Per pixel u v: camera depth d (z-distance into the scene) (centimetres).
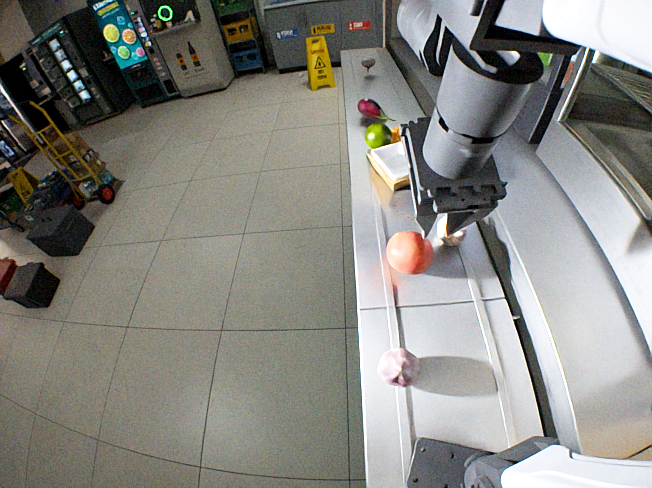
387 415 33.0
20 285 132.4
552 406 30.2
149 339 129.1
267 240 162.4
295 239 160.7
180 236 172.7
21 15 190.7
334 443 96.0
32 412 101.1
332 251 152.7
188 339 128.0
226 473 90.3
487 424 30.4
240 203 185.7
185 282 149.5
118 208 202.4
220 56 308.6
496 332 37.8
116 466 89.3
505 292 45.9
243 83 341.6
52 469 82.8
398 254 40.9
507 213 44.6
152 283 151.3
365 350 38.6
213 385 113.4
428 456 28.3
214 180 206.3
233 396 110.0
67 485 79.1
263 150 224.5
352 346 119.6
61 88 277.0
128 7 224.2
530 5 6.7
